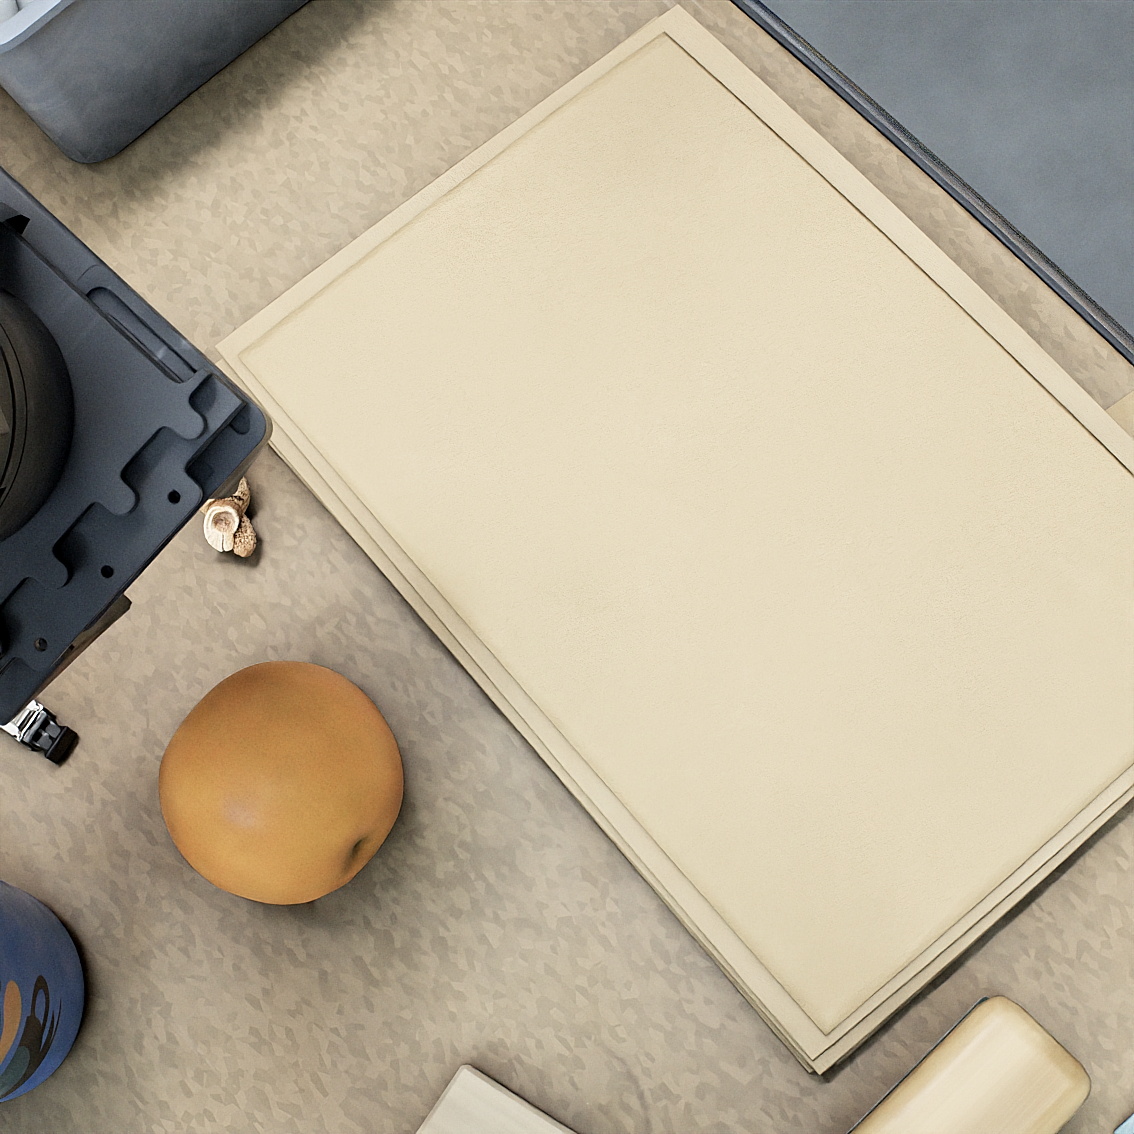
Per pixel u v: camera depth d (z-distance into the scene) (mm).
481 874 570
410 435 606
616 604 580
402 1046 556
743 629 573
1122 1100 526
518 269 621
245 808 515
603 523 589
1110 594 562
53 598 372
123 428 365
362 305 623
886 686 562
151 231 658
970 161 1592
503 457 600
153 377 364
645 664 573
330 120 664
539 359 610
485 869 571
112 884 582
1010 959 544
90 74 617
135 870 583
